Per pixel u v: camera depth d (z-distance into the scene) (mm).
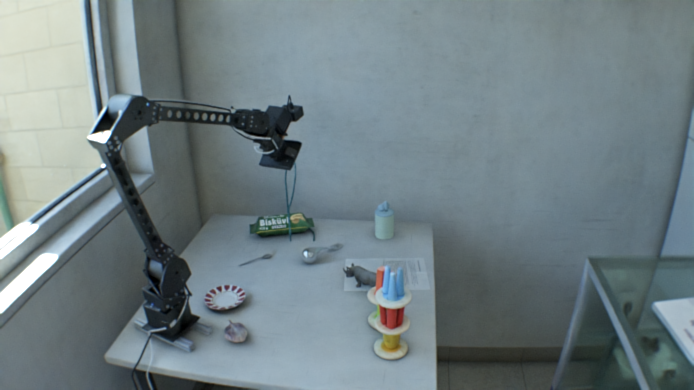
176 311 1133
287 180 1815
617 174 1624
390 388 1003
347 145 1728
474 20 1492
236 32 1612
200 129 1779
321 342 1149
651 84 1472
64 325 1063
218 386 1954
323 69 1629
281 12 1566
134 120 936
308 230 1669
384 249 1541
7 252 972
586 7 1411
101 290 1240
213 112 1148
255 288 1361
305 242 1594
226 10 1584
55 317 1029
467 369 2015
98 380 1191
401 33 1544
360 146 1723
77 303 1125
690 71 1423
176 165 1699
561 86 1534
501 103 1591
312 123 1712
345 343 1144
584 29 1442
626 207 1669
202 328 1169
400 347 1109
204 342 1147
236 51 1640
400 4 1506
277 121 1333
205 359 1090
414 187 1758
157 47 1500
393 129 1682
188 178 1802
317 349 1126
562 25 1451
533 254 1802
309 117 1705
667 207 1641
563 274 1820
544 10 1441
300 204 1849
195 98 1731
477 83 1576
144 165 1530
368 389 1003
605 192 1659
